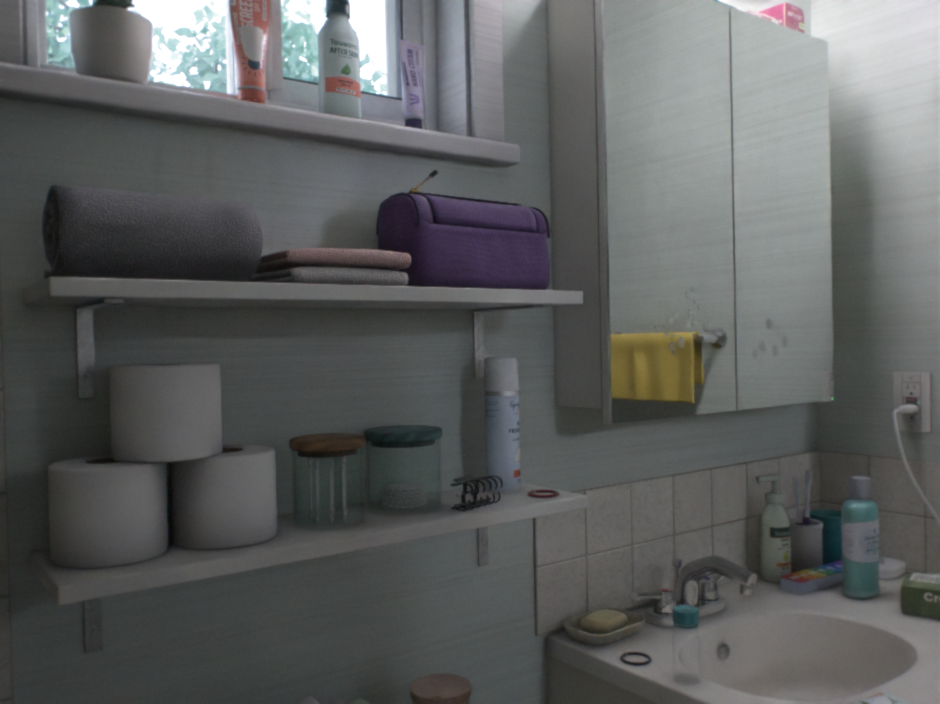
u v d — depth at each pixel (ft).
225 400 3.285
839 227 5.599
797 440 5.619
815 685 4.445
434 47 4.172
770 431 5.437
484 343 4.047
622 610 4.398
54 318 2.922
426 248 3.324
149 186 3.114
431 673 3.859
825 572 4.971
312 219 3.508
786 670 4.495
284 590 3.430
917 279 5.189
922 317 5.170
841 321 5.604
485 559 4.027
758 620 4.499
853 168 5.509
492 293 3.393
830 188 5.645
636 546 4.647
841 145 5.573
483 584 4.040
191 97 3.110
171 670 3.158
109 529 2.629
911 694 3.452
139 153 3.093
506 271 3.581
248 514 2.880
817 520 5.344
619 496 4.567
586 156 4.077
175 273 2.811
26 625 2.867
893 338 5.321
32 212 2.881
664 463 4.821
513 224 3.627
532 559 4.225
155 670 3.123
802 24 5.169
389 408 3.729
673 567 4.831
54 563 2.665
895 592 4.822
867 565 4.702
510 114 4.146
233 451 3.081
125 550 2.654
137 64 3.036
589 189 4.065
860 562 4.694
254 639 3.353
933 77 5.080
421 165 3.833
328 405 3.551
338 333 3.579
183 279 2.862
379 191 3.701
